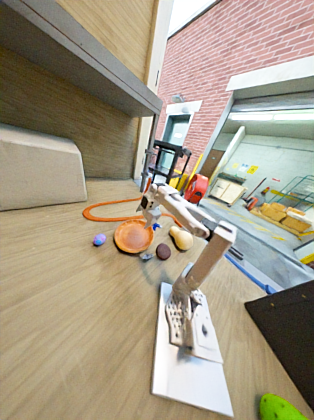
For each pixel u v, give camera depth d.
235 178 4.674
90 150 0.651
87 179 0.679
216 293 0.281
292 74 1.282
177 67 2.430
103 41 0.458
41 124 0.471
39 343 0.149
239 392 0.161
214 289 0.289
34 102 0.429
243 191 2.523
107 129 0.649
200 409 0.141
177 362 0.160
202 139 2.258
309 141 3.389
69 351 0.150
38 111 0.447
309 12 1.142
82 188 0.423
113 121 0.647
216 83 1.899
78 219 0.367
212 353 0.139
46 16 0.216
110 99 0.497
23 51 0.326
